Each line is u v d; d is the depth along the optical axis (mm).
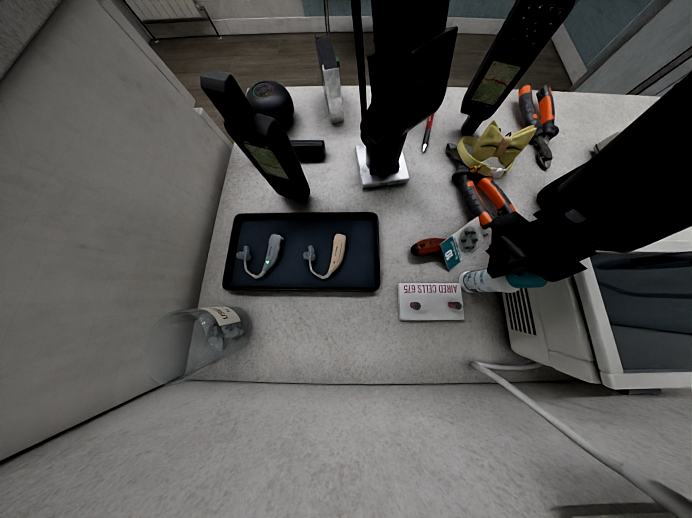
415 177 283
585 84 627
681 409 158
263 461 114
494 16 1415
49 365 122
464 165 275
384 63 143
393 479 104
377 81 153
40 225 118
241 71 1407
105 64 148
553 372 215
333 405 176
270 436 135
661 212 69
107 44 149
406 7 104
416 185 279
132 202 172
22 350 111
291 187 228
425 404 177
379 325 230
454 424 148
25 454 112
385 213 268
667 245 150
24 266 112
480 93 241
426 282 243
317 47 244
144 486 96
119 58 157
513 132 306
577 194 92
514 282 158
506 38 185
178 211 219
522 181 281
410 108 149
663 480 98
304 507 89
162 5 1292
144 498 91
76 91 133
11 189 107
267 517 85
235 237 250
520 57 195
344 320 232
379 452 122
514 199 273
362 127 203
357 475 106
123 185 164
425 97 151
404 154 294
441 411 166
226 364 219
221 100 128
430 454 120
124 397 165
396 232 260
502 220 123
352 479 104
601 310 137
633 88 510
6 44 102
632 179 72
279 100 261
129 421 145
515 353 221
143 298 182
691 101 58
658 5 455
